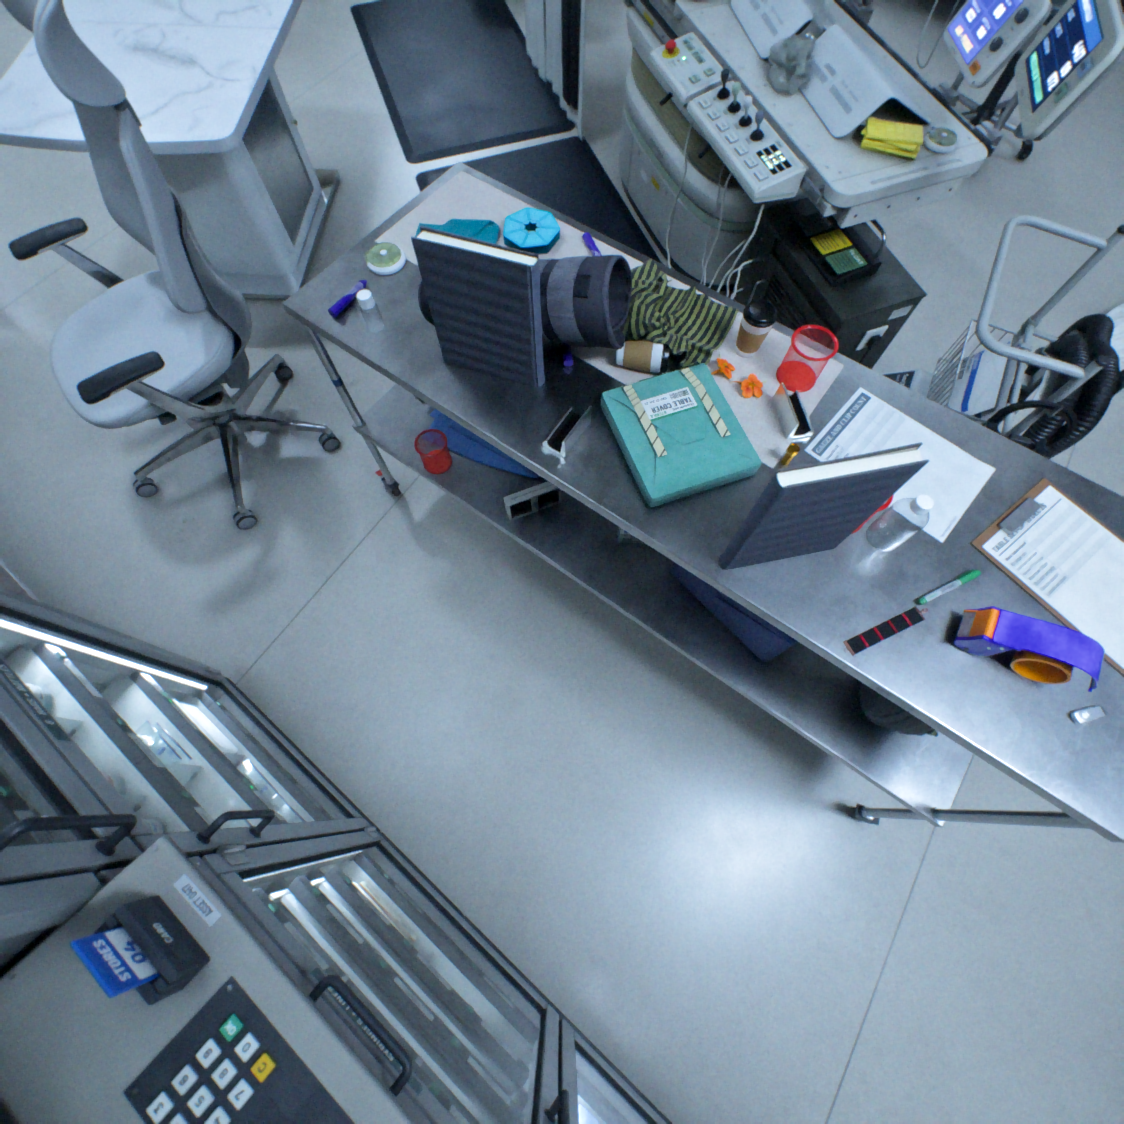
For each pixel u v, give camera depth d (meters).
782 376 1.154
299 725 1.742
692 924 1.542
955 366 1.486
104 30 1.870
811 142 1.599
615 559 1.496
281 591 1.910
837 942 1.527
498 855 1.606
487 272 0.940
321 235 2.573
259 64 1.798
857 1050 1.437
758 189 1.545
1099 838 1.626
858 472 0.755
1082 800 0.864
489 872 1.589
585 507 1.556
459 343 1.121
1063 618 0.973
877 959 1.512
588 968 1.503
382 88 2.996
